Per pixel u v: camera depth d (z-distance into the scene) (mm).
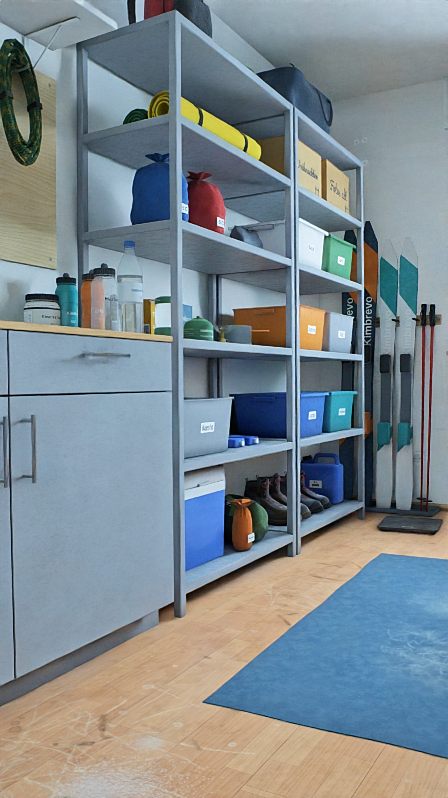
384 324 4114
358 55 3650
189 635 2066
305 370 4169
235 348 2522
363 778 1301
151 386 2022
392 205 4106
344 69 3819
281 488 3519
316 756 1382
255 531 2789
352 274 4225
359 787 1271
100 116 2521
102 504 1833
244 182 2874
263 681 1728
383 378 4085
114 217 2597
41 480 1639
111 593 1866
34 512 1619
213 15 3215
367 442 4121
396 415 4128
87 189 2395
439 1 3111
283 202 3202
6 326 1537
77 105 2379
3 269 2130
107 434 1850
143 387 1988
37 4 2004
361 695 1643
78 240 2390
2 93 2028
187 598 2423
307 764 1353
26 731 1488
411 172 4044
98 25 2133
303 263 3155
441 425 3998
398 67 3792
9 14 2056
